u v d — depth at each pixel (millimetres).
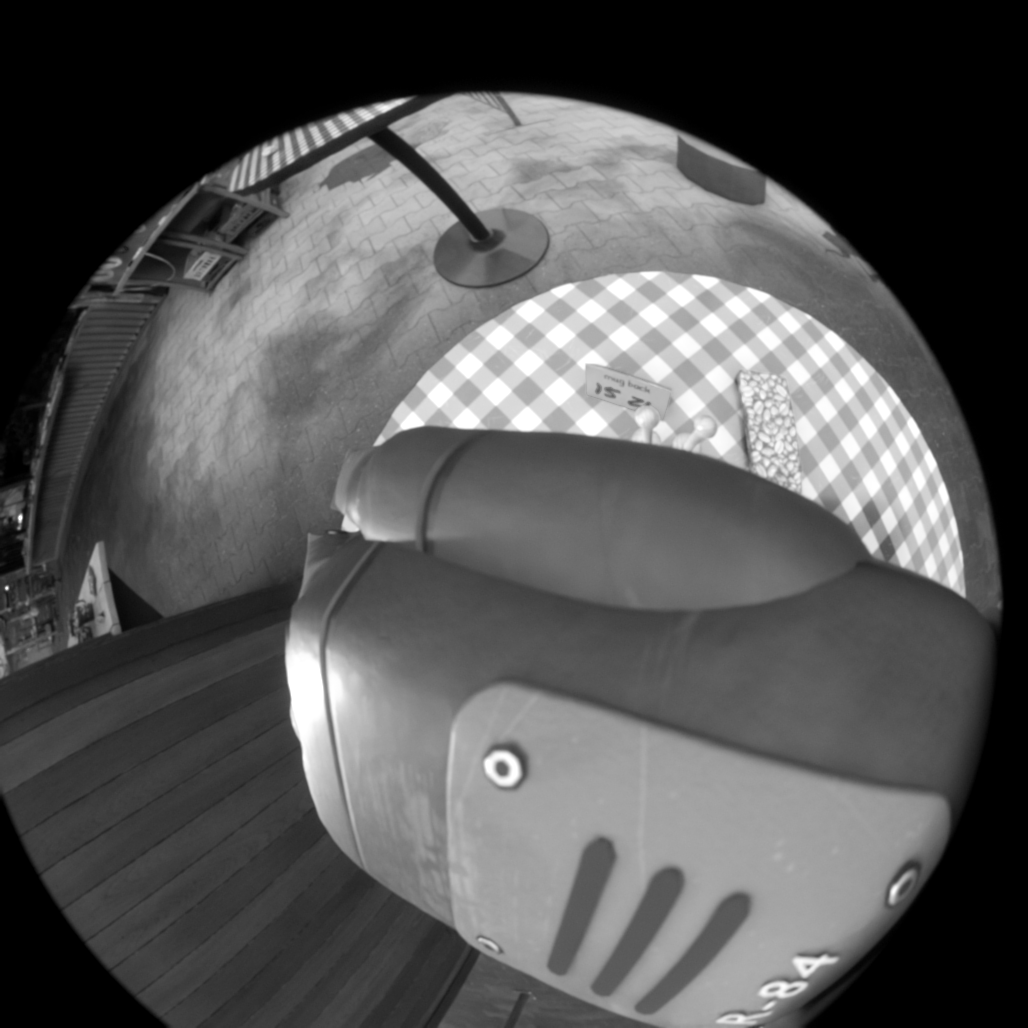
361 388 1463
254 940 917
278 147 256
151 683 996
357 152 1065
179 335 1845
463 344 297
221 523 1918
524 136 827
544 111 676
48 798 465
